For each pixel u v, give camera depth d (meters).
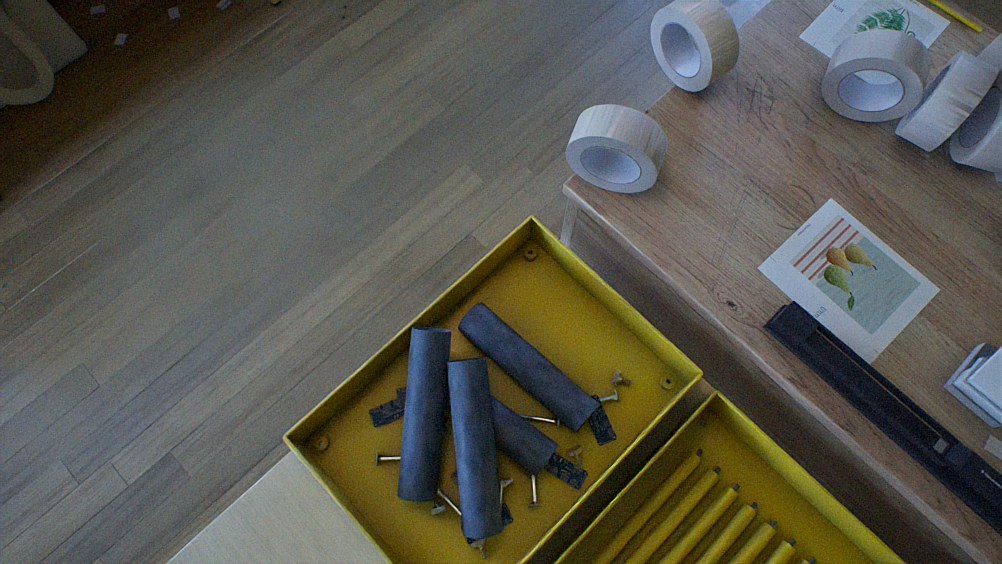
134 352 1.638
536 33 1.961
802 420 0.844
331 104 1.879
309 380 1.614
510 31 1.963
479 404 0.762
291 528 0.824
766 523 0.808
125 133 1.847
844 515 0.774
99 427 1.577
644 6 1.994
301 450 0.801
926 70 0.835
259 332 1.655
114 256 1.724
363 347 1.642
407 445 0.780
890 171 0.900
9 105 1.878
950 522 0.750
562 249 0.871
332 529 0.823
